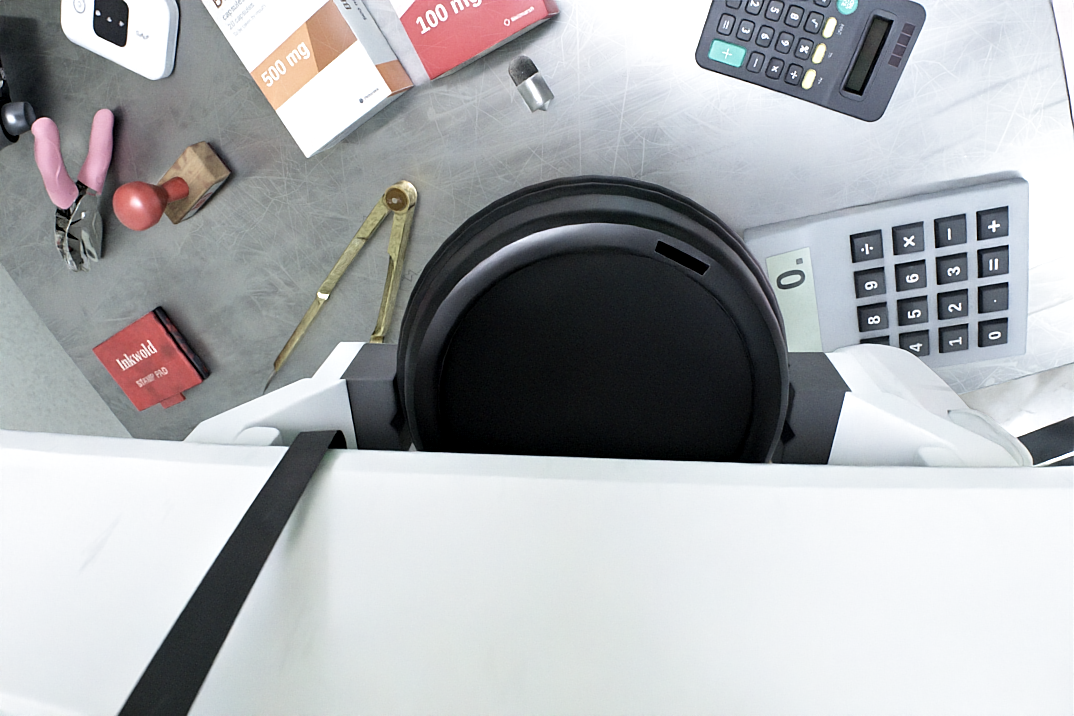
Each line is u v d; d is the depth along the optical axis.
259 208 0.450
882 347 0.241
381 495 0.066
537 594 0.055
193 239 0.482
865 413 0.098
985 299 0.329
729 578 0.056
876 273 0.338
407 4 0.322
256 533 0.056
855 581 0.055
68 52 0.426
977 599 0.052
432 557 0.059
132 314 0.546
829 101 0.307
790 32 0.297
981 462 0.081
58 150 0.402
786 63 0.305
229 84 0.406
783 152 0.337
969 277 0.329
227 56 0.396
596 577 0.056
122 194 0.385
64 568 0.057
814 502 0.064
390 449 0.114
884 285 0.341
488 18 0.315
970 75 0.291
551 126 0.364
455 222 0.413
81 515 0.063
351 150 0.407
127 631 0.051
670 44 0.325
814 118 0.323
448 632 0.051
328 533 0.061
